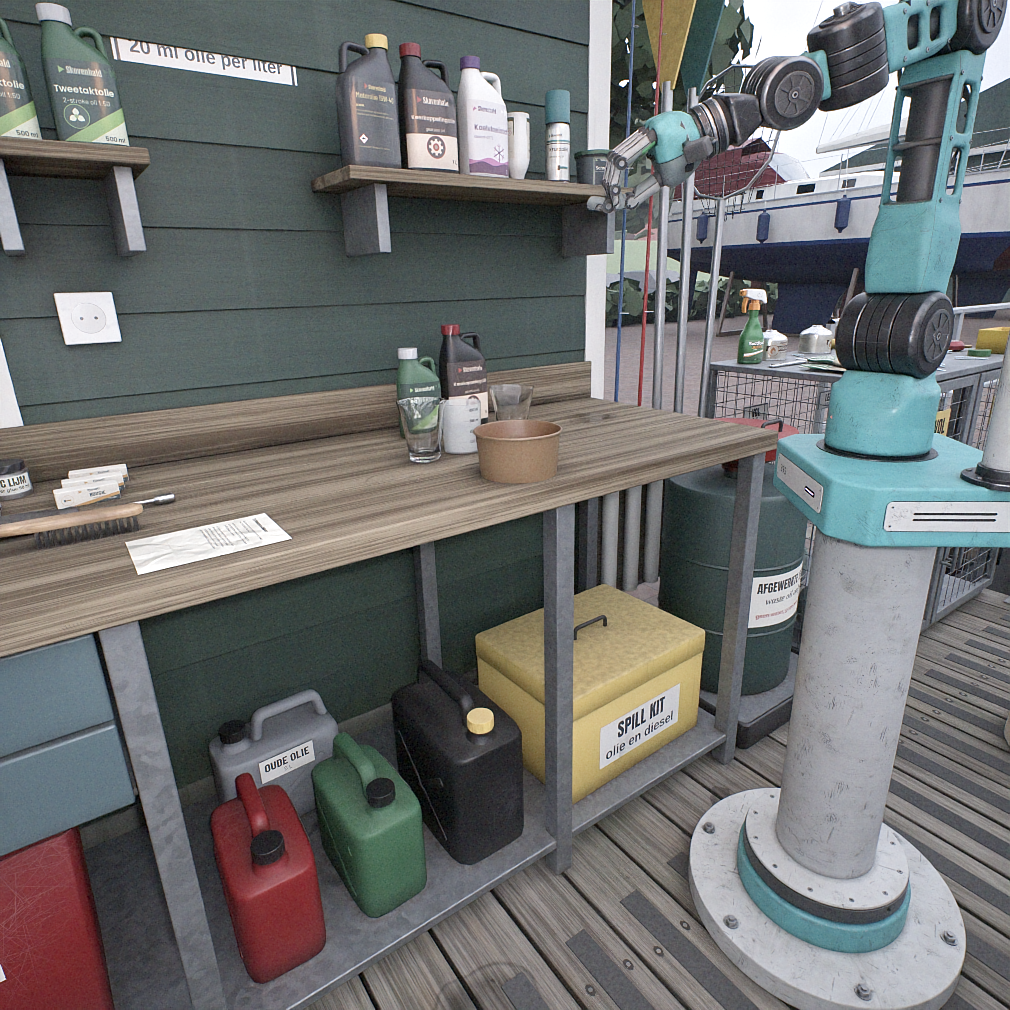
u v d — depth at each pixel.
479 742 1.215
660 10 1.661
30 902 0.836
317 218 1.295
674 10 1.629
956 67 0.802
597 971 1.149
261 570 0.795
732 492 1.650
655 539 2.073
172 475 1.154
